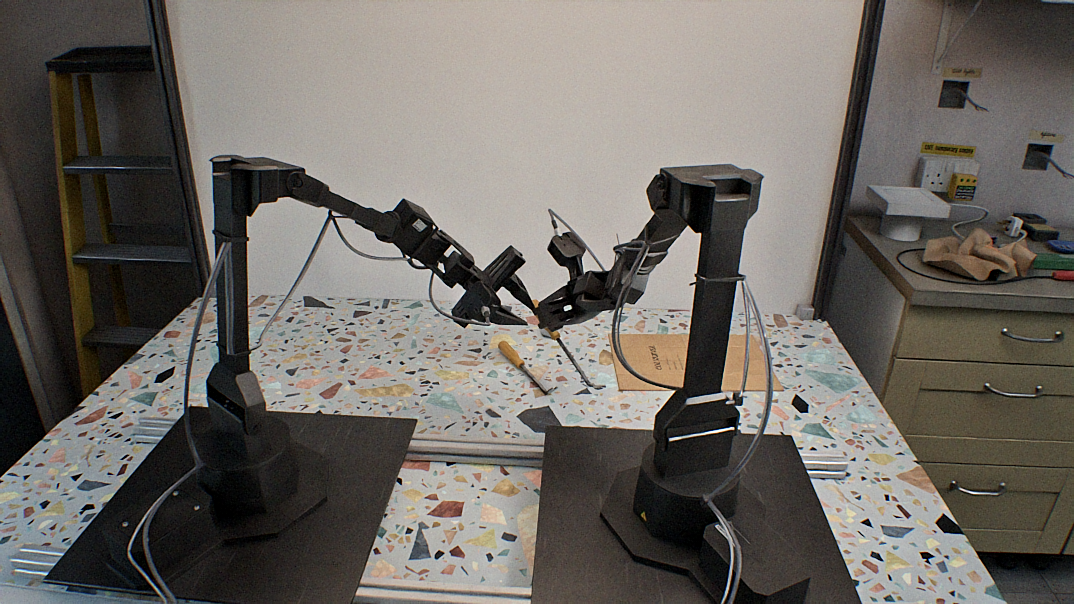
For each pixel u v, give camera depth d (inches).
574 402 48.22
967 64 68.43
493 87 54.34
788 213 56.96
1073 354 60.32
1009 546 70.14
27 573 32.96
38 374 92.31
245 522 34.83
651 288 60.66
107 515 35.42
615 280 38.47
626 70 53.10
